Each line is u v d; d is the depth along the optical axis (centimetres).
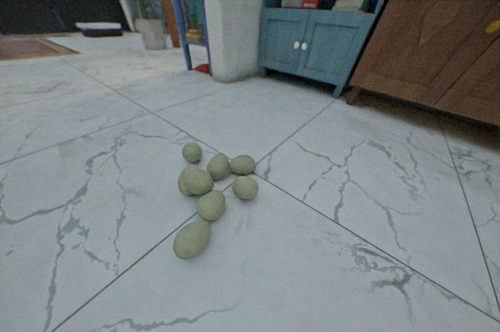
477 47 50.2
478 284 27.4
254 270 27.5
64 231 29.7
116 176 40.6
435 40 55.5
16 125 55.4
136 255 27.8
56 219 31.3
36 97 74.1
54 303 22.2
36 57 138.4
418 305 24.8
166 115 66.1
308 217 35.7
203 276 26.3
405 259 30.1
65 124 57.4
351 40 74.2
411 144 62.8
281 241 31.5
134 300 23.3
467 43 51.0
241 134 58.5
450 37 52.9
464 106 59.8
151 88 89.4
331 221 35.3
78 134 53.2
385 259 29.9
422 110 95.2
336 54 81.2
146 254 28.1
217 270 27.1
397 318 23.5
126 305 22.8
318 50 85.1
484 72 52.2
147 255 28.0
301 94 96.6
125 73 110.1
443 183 47.0
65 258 26.5
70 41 230.1
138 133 55.4
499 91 52.7
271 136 58.8
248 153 50.7
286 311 23.7
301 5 83.2
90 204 34.3
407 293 26.0
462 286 27.0
